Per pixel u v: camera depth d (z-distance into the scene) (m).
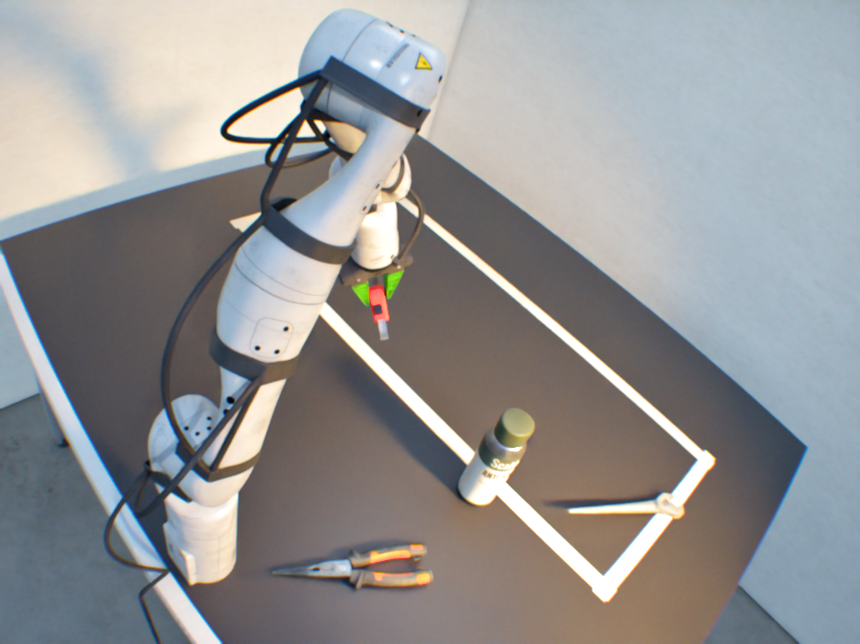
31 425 1.644
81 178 1.401
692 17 1.416
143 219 1.323
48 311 1.060
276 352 0.548
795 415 1.563
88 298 1.113
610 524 1.050
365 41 0.447
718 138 1.498
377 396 1.136
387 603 0.851
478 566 0.932
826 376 1.459
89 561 1.417
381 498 0.982
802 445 1.342
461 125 2.146
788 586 1.702
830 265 1.369
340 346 1.202
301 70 0.463
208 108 1.547
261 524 0.892
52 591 1.317
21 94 1.132
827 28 1.165
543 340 1.371
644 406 1.299
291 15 1.518
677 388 1.373
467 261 1.513
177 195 1.417
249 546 0.860
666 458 1.202
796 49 1.243
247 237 0.500
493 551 0.959
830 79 1.207
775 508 1.167
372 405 1.118
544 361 1.322
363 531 0.930
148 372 1.034
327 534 0.910
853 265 1.318
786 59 1.273
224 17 1.385
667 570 0.999
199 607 0.768
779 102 1.332
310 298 0.533
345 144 0.612
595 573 0.967
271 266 0.510
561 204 1.957
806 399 1.524
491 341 1.325
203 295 1.204
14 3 0.987
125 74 1.302
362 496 0.976
